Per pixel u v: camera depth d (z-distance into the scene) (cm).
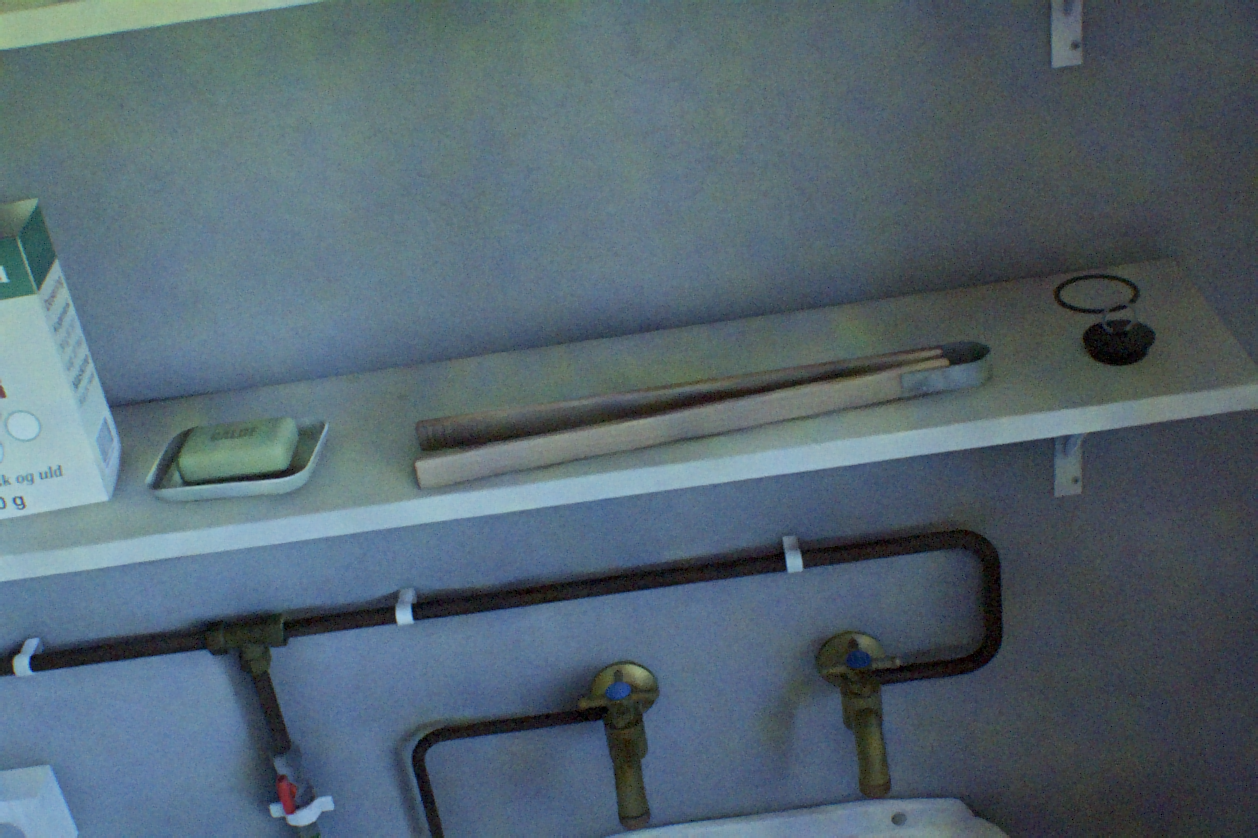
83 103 114.4
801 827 148.5
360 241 120.2
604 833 150.0
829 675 132.9
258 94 114.5
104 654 133.9
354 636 138.0
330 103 115.0
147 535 108.9
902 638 139.9
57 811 144.2
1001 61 115.0
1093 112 117.0
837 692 142.6
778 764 146.5
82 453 111.7
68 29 87.8
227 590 135.3
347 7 111.6
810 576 136.4
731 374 116.6
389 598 136.2
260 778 145.5
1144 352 109.7
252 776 145.3
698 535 134.0
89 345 123.7
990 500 133.2
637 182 118.6
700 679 141.5
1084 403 106.5
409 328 123.9
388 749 144.3
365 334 124.0
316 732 143.0
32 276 105.3
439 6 111.8
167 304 122.3
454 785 146.6
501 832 149.5
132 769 144.5
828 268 122.5
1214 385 106.1
